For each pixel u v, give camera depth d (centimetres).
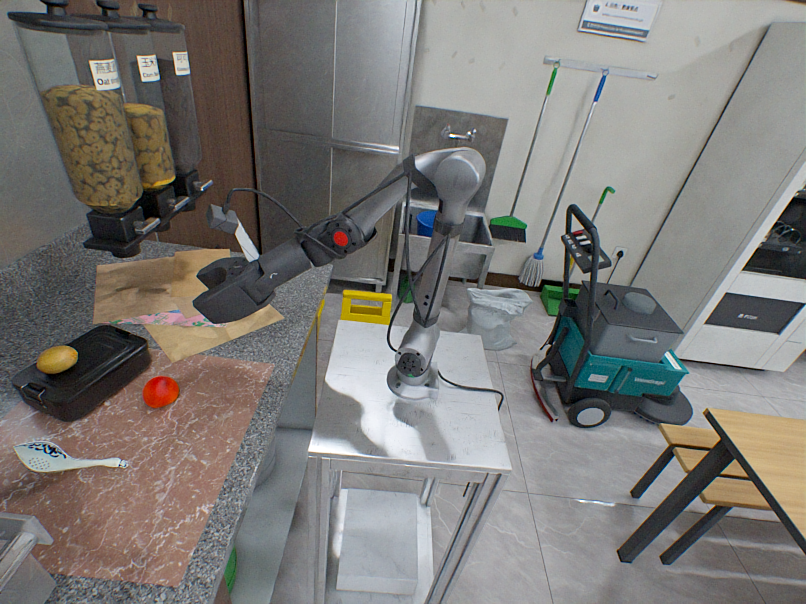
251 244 71.5
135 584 51.5
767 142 201.4
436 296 72.0
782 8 206.5
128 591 50.8
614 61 222.7
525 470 177.4
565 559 148.5
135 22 70.6
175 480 63.0
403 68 193.7
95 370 70.8
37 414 69.2
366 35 185.6
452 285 299.0
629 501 171.5
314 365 145.3
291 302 105.0
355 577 113.6
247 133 207.3
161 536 56.3
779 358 245.1
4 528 30.8
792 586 151.1
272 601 126.6
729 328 234.9
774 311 227.8
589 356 180.2
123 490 60.7
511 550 148.7
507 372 228.3
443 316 265.1
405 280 278.1
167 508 59.4
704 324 234.9
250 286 71.8
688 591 144.9
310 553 92.3
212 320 73.9
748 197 208.2
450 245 66.1
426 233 241.7
